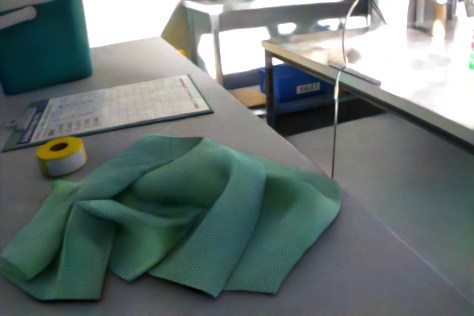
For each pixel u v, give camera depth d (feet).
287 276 0.935
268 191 1.163
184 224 1.067
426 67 3.853
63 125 1.920
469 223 4.205
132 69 2.843
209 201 1.151
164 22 7.923
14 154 1.697
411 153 5.792
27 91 2.639
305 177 1.316
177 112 1.930
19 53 2.490
